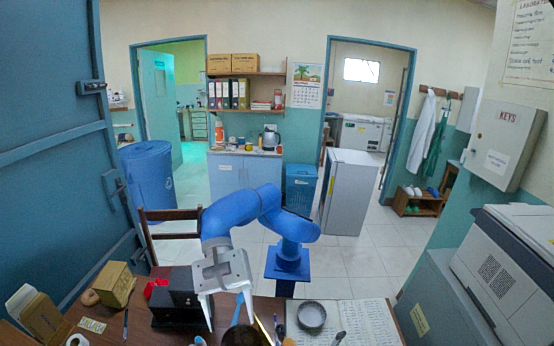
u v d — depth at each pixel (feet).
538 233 0.978
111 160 3.197
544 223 1.072
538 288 0.812
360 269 5.790
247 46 6.781
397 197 8.508
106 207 3.166
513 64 1.865
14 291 1.498
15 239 1.599
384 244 6.736
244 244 6.795
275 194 2.102
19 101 1.558
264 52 6.834
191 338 1.927
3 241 1.452
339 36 6.337
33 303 1.244
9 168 1.538
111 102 7.327
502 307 1.057
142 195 6.758
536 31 1.412
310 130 7.923
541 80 1.497
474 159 2.567
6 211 1.509
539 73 1.506
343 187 6.394
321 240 7.027
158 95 9.509
